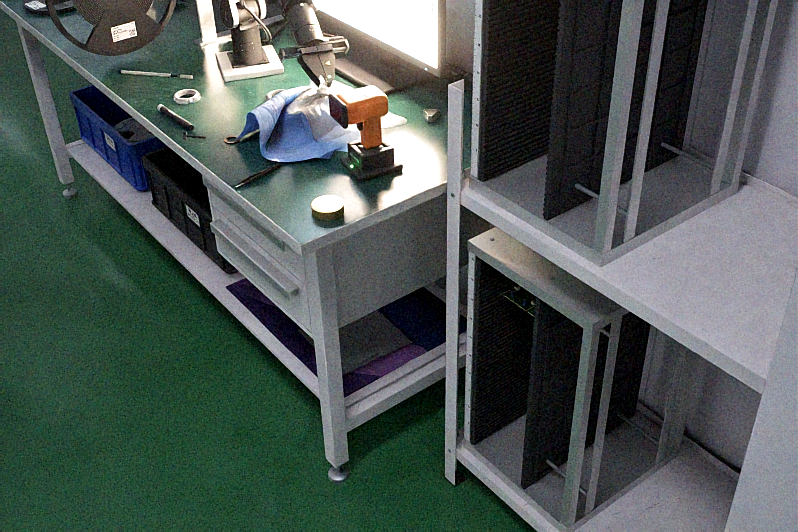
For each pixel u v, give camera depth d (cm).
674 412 202.8
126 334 267.3
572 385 192.1
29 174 340.6
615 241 154.5
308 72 199.0
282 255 196.6
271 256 202.0
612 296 150.5
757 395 193.3
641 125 141.8
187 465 227.4
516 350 202.8
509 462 206.4
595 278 152.1
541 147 176.0
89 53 239.8
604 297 165.6
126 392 248.3
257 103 214.7
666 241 158.5
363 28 219.3
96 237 306.9
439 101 213.1
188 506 217.4
